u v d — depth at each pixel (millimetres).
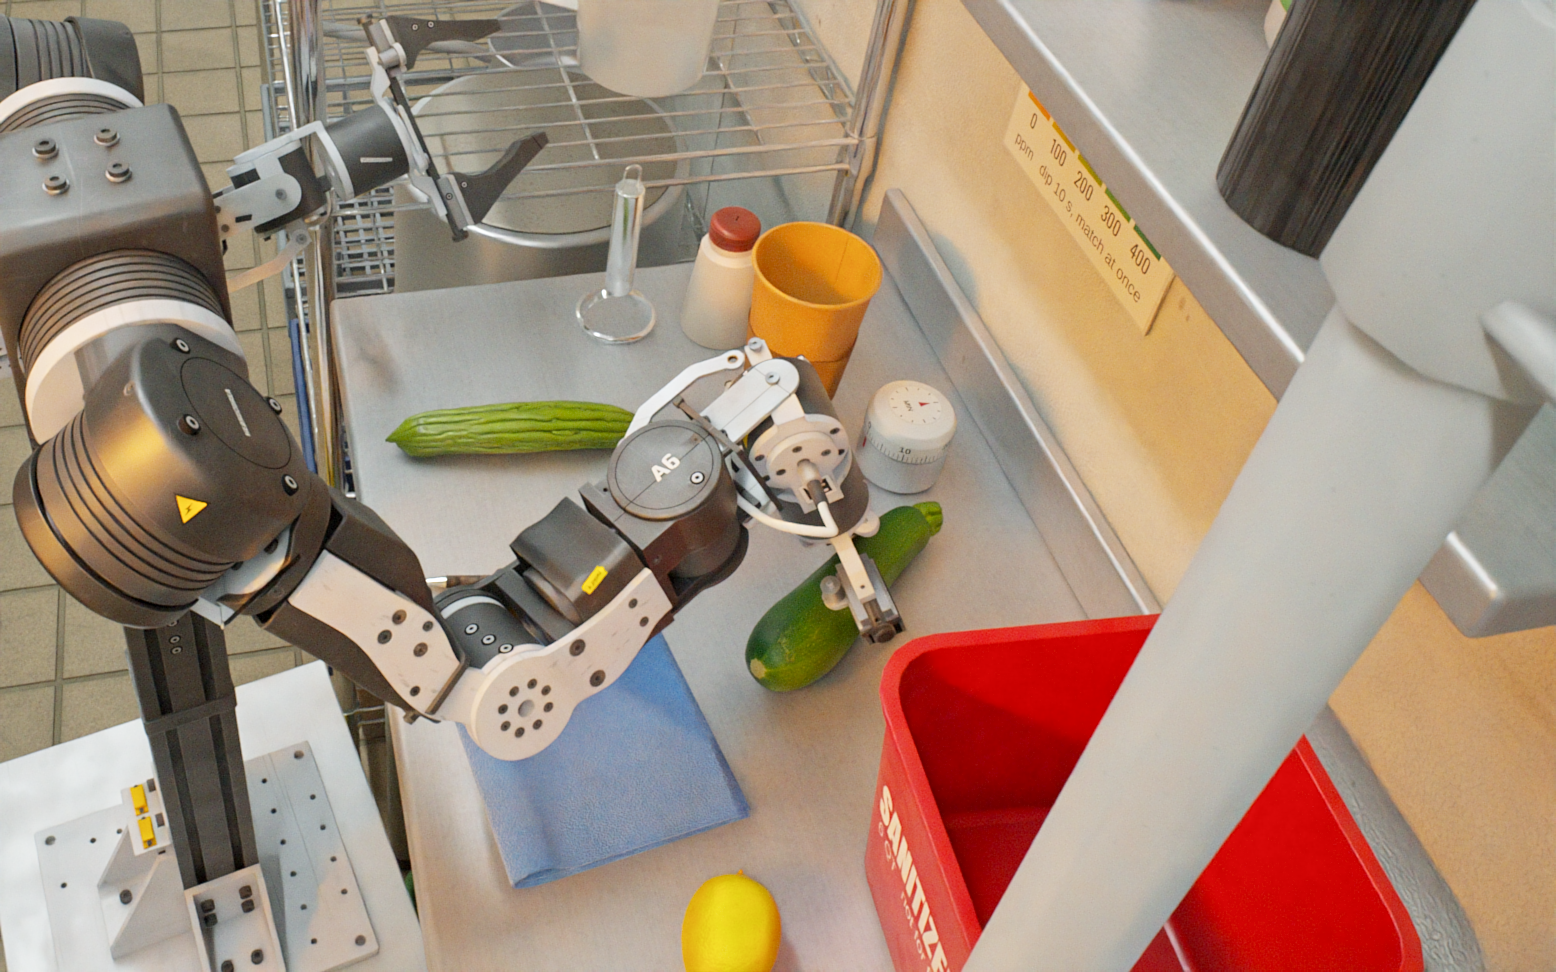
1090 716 823
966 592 994
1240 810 228
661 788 865
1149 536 930
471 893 823
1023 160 1026
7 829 1258
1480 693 682
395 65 1067
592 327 1171
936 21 1142
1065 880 255
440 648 720
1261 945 754
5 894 1216
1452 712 699
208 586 663
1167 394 896
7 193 706
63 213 696
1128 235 912
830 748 901
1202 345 858
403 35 1064
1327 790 714
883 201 1232
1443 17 430
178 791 1073
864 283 1037
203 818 1092
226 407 652
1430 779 717
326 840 1254
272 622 677
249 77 2933
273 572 668
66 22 868
